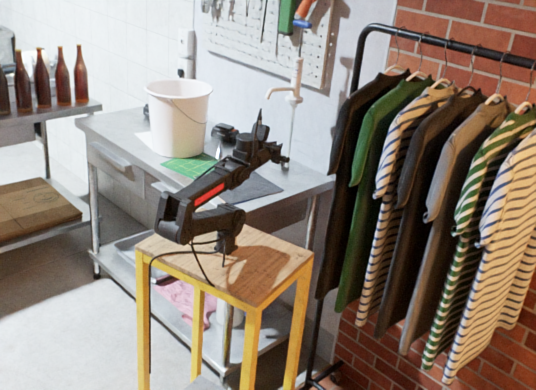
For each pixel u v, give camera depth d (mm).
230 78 2593
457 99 1463
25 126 2775
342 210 1715
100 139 2482
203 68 2717
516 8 1618
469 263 1510
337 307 1755
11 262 3066
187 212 1376
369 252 1772
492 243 1330
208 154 2382
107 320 2717
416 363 2219
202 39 2618
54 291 2877
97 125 2565
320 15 2091
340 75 2133
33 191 3301
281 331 2516
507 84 1691
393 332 2265
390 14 1916
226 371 2276
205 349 2370
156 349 2572
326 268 1765
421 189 1521
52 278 2972
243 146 1570
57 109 2764
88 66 3539
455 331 1652
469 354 1591
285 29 2165
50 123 4179
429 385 2199
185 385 2395
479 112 1401
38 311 2730
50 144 4276
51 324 2657
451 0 1750
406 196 1439
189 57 2774
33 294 2841
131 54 3146
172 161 2277
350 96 1546
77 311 2756
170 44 2860
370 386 2437
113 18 3187
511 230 1405
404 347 1601
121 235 3412
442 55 1817
